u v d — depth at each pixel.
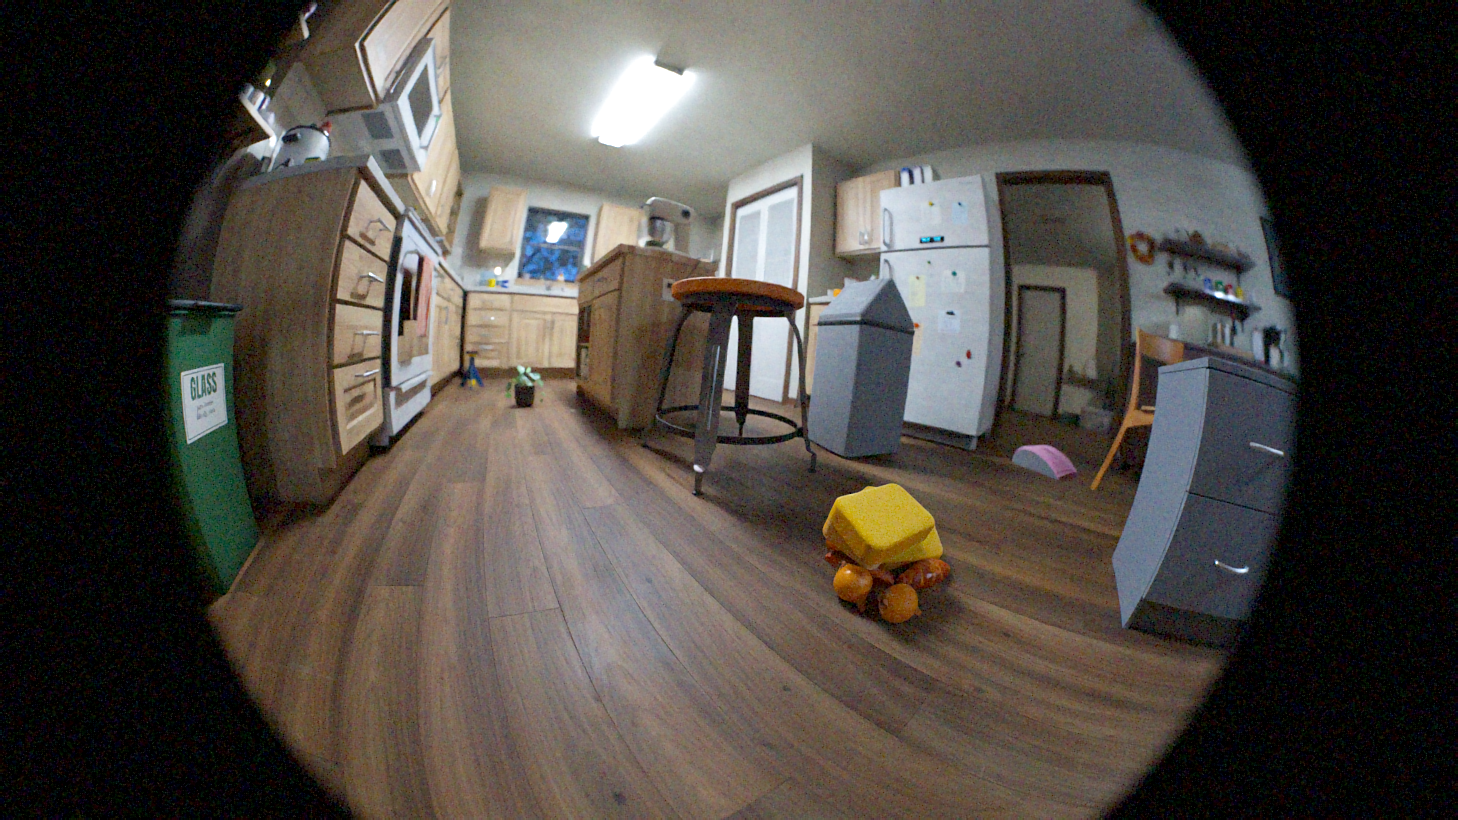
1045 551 0.566
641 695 0.302
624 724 0.250
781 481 1.131
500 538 0.579
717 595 0.537
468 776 0.095
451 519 0.584
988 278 1.421
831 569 0.628
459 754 0.117
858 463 1.372
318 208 0.277
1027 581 0.474
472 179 2.624
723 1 0.960
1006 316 1.847
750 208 3.191
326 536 0.304
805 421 1.205
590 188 3.557
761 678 0.351
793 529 0.802
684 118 2.226
